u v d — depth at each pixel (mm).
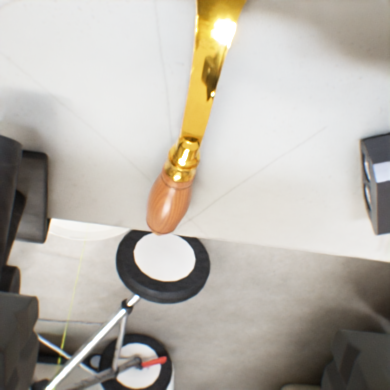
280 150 320
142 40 269
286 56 276
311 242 379
